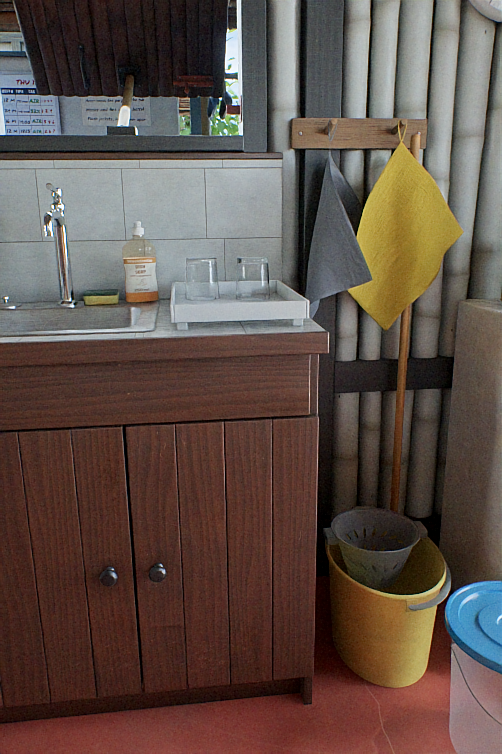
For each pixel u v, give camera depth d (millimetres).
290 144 1487
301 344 1083
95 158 1418
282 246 1551
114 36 1688
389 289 1547
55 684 1230
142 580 1191
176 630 1231
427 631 1369
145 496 1144
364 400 1702
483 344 1465
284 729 1282
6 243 1448
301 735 1267
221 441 1133
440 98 1501
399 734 1266
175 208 1473
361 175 1532
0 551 1139
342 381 1659
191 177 1458
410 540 1529
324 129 1455
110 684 1246
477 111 1519
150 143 1413
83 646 1214
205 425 1121
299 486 1178
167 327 1148
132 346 1048
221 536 1186
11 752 1235
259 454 1150
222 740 1257
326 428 1689
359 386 1669
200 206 1479
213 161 1455
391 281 1539
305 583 1238
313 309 1549
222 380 1104
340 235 1386
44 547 1147
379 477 1799
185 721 1305
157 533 1168
